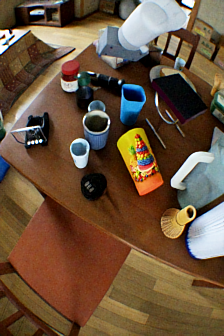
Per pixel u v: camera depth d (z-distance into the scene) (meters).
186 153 0.496
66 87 0.526
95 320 0.820
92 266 0.591
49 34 2.032
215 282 0.344
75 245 0.617
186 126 0.541
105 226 0.395
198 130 0.541
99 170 0.450
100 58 0.651
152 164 0.391
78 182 0.432
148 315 0.849
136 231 0.396
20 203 1.074
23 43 1.409
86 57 0.649
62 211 0.665
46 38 1.973
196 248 0.346
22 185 1.126
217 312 0.819
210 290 0.908
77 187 0.427
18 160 0.440
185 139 0.518
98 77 0.559
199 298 0.888
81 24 2.203
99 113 0.429
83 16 2.257
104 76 0.556
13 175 1.147
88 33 2.053
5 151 0.448
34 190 1.122
